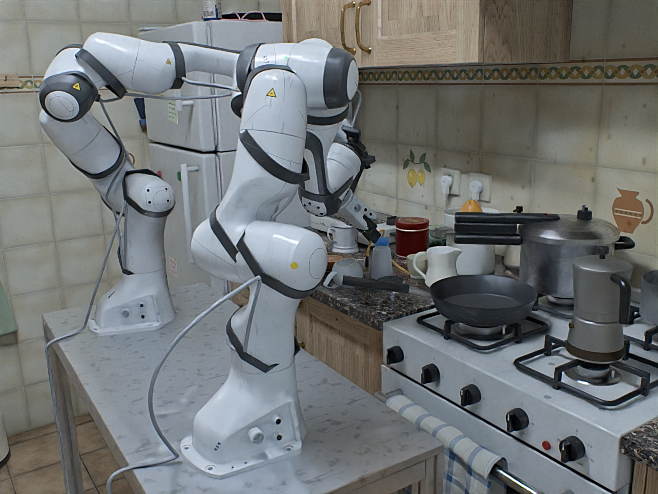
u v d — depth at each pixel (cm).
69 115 136.4
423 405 139.3
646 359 122.5
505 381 118.9
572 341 118.1
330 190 143.2
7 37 244.3
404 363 143.6
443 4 155.4
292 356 110.6
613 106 158.9
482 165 197.9
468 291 151.9
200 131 212.7
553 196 177.9
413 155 223.8
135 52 136.2
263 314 103.7
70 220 270.1
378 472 104.1
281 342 107.2
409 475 108.4
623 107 156.8
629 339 132.7
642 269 159.4
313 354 186.5
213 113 214.6
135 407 126.0
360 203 163.0
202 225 109.5
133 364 145.0
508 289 148.8
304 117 105.2
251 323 102.8
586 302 114.5
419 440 112.4
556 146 174.5
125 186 156.7
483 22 147.9
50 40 252.6
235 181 104.2
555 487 111.9
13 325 258.5
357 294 165.2
